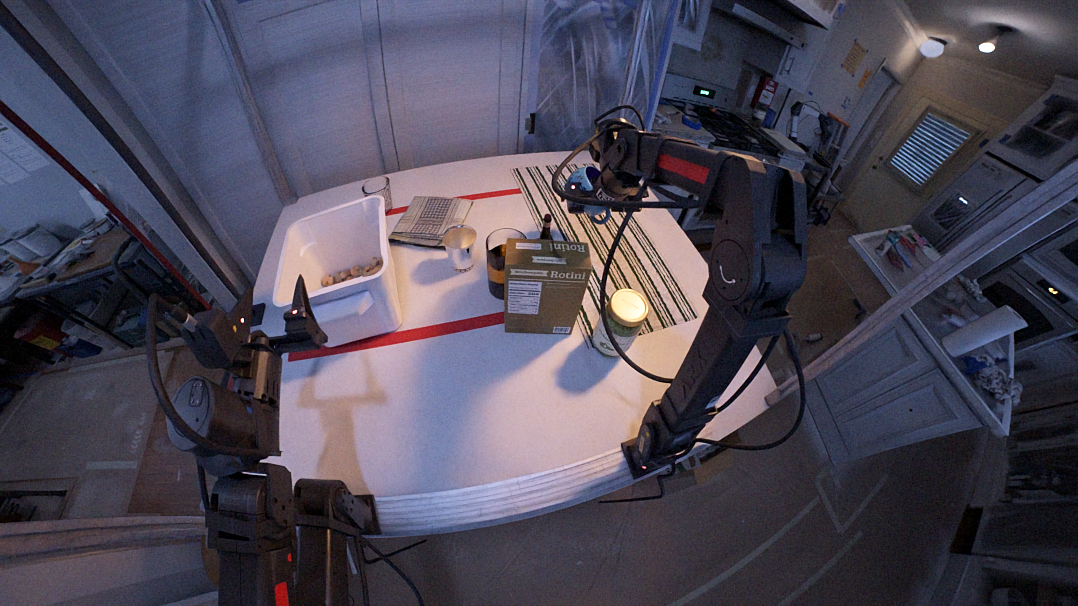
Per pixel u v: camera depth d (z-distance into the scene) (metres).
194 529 0.225
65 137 0.313
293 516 0.182
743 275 0.204
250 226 1.003
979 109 1.118
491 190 0.886
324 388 0.508
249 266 1.158
